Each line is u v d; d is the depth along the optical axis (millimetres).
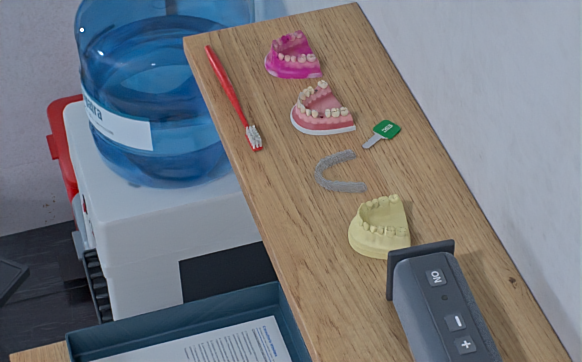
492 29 1196
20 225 3260
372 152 1392
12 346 3008
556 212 1147
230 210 2015
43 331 3039
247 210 2027
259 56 1516
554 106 1101
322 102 1440
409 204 1333
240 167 1379
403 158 1384
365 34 1543
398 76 1484
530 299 1237
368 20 1565
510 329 1211
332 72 1492
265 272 2133
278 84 1478
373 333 1211
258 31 1551
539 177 1166
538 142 1151
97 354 1946
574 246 1125
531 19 1107
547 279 1201
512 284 1251
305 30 1550
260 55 1517
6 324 3056
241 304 1985
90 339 1933
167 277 2070
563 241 1146
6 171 3135
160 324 1958
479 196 1327
